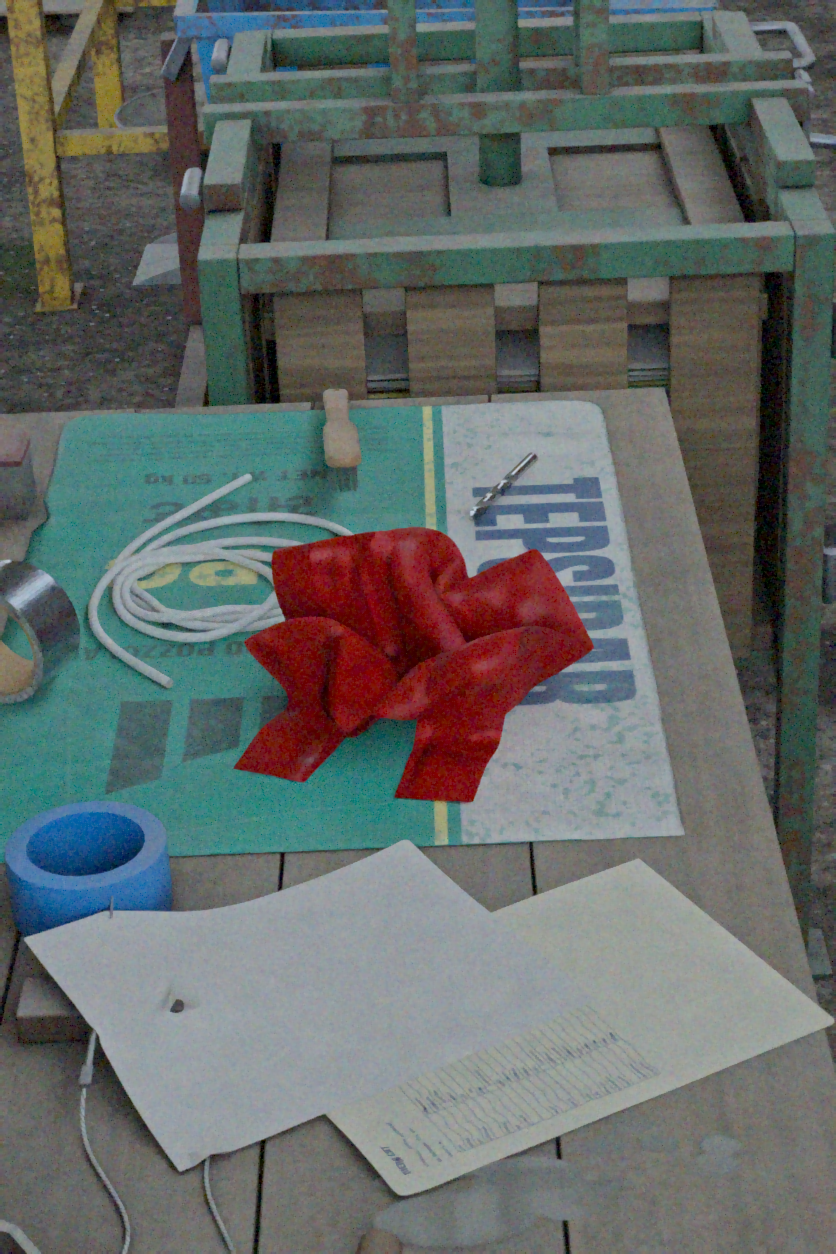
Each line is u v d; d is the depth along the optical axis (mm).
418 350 2561
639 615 1952
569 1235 1337
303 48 3223
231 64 2986
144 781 1762
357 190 2920
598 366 2571
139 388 4510
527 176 2908
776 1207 1349
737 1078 1447
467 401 2346
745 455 2620
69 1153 1413
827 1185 1363
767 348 2715
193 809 1726
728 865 1642
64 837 1644
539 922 1593
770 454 2726
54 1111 1447
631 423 2283
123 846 1648
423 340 2556
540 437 2260
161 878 1599
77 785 1760
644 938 1572
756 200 2768
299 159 2960
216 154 2673
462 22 3243
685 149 2936
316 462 2231
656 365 2620
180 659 1918
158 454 2260
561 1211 1352
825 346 2535
